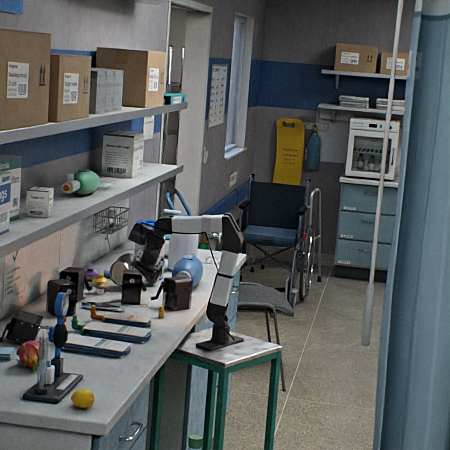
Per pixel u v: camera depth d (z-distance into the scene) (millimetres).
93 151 4337
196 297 3981
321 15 9087
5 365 2991
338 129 9206
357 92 9134
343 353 6588
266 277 8669
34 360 2923
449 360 2219
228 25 7337
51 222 3100
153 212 5569
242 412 5359
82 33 4035
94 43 4203
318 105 9210
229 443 4924
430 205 2180
